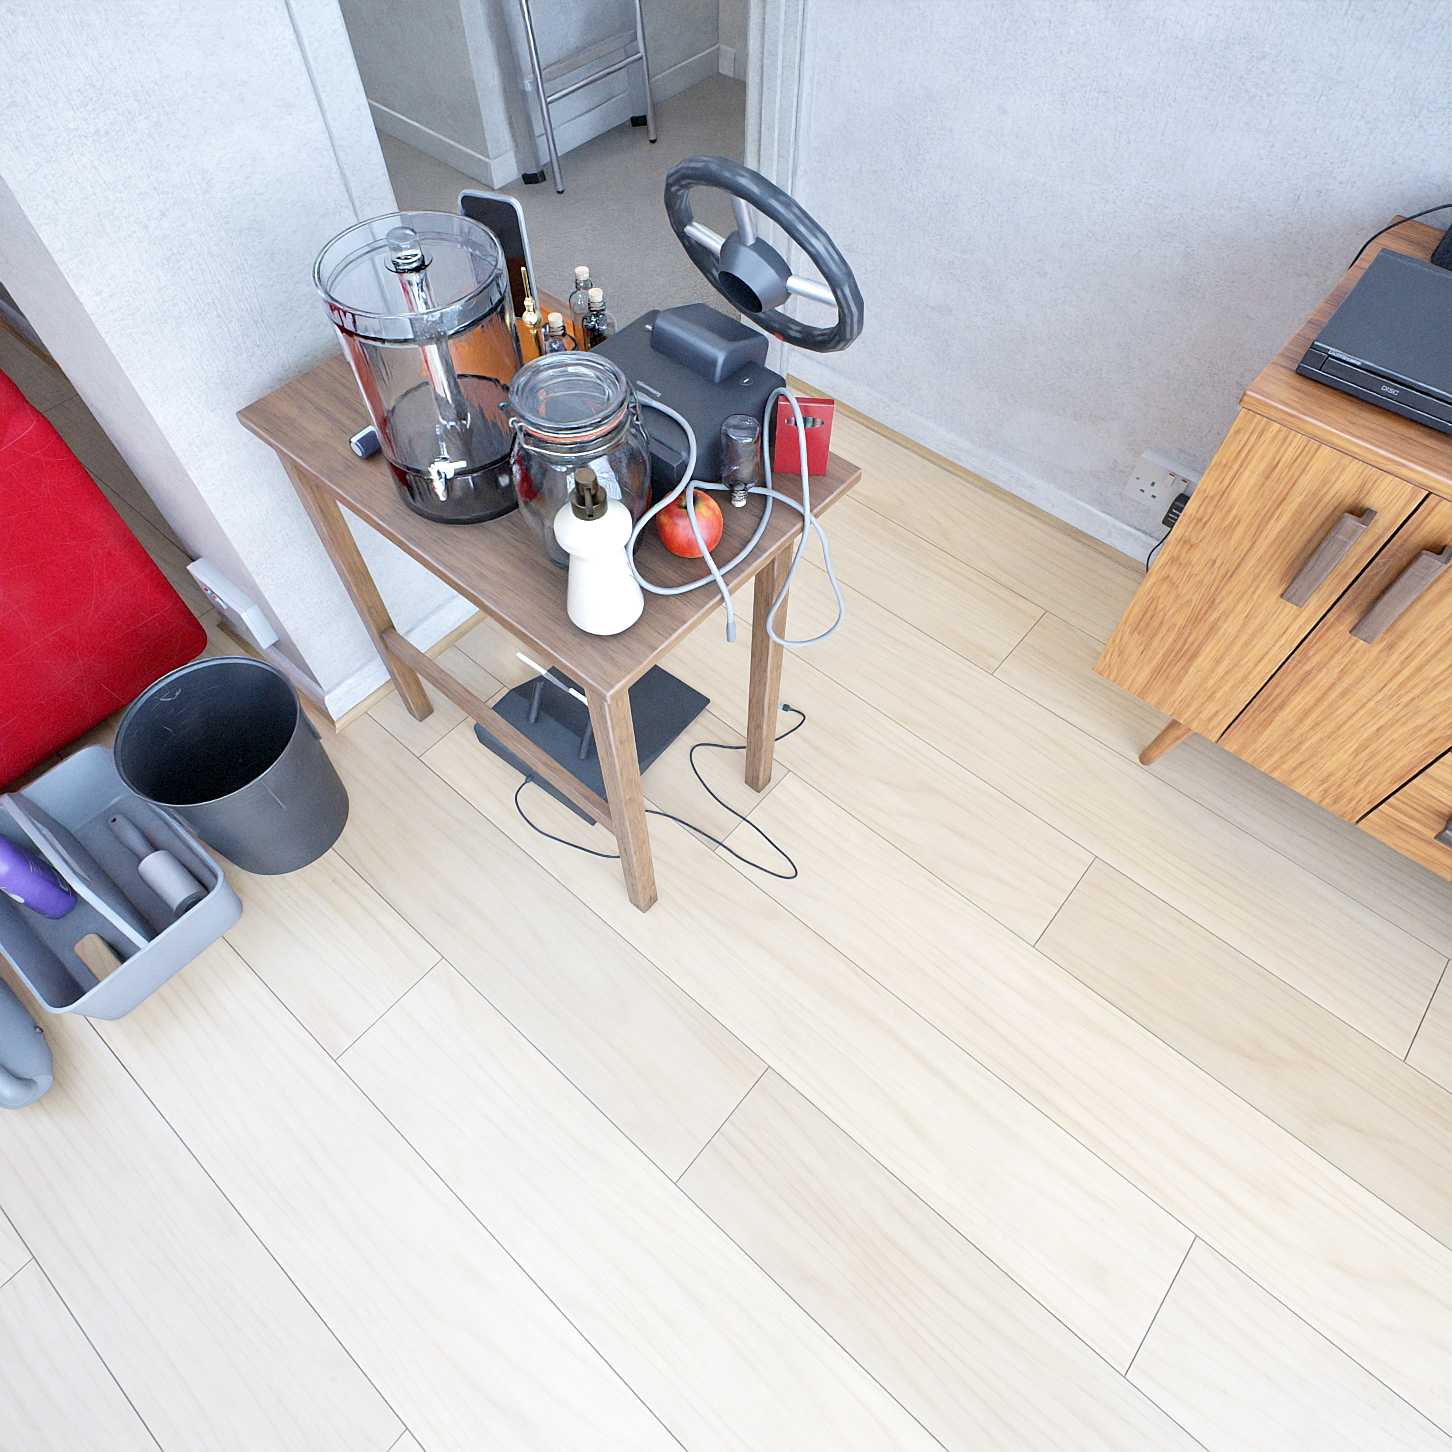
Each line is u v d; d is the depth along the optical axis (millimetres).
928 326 1751
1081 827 1473
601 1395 1074
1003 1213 1178
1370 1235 1167
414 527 968
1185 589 1187
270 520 1255
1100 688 1619
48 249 891
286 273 1083
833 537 1810
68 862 1225
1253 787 1514
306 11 934
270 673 1314
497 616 915
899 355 1840
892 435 1962
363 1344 1099
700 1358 1094
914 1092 1256
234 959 1349
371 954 1355
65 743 1460
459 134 2459
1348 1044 1294
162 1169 1199
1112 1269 1145
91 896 1198
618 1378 1083
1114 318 1503
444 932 1373
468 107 2366
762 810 1486
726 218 2423
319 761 1344
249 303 1069
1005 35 1340
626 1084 1259
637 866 1248
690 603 914
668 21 2633
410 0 2253
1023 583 1749
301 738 1273
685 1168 1204
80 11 812
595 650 882
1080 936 1376
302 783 1300
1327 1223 1174
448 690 1325
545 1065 1272
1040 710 1593
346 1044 1285
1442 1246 1161
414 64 2397
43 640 1337
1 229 960
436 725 1569
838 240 1760
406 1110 1240
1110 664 1358
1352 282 1078
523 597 917
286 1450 1045
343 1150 1213
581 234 2379
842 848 1451
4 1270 1137
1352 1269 1147
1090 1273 1143
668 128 2679
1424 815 1169
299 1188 1188
